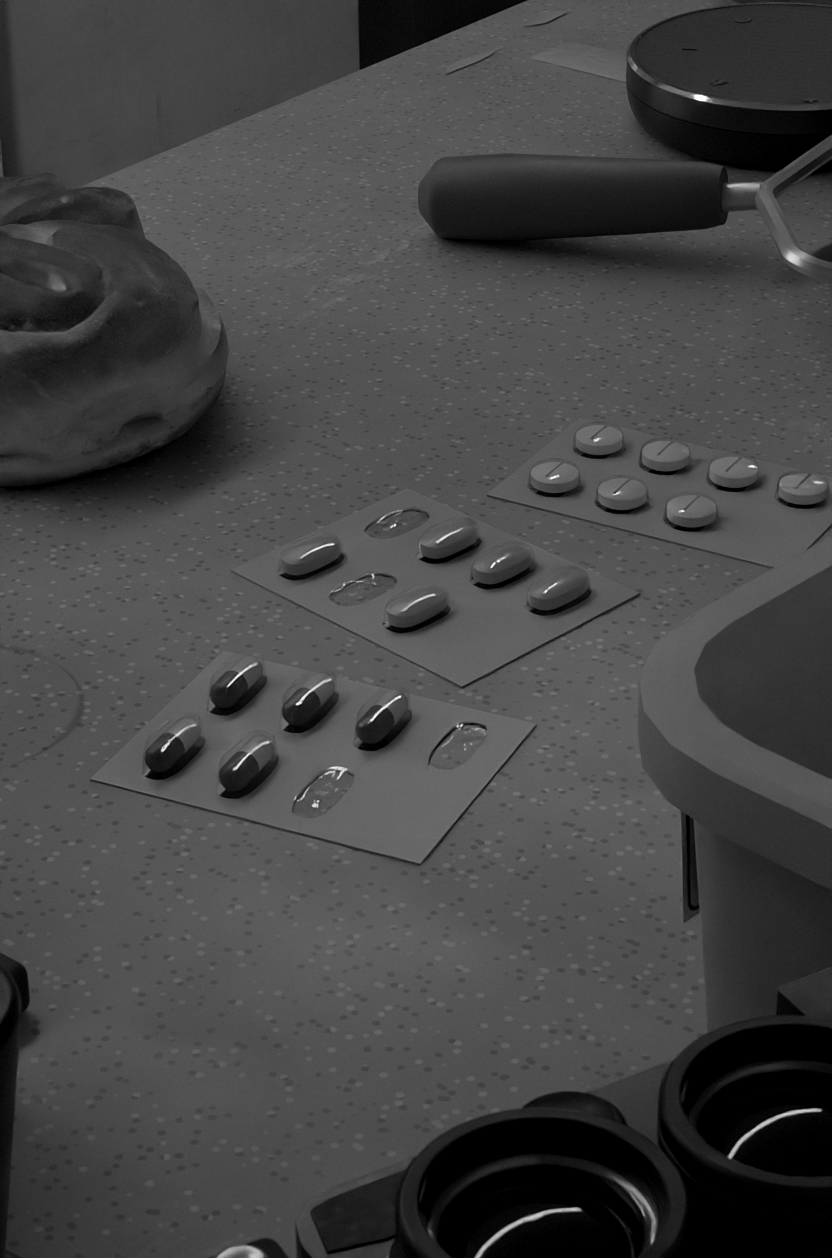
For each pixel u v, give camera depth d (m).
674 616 0.762
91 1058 0.610
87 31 2.922
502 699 0.728
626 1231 0.420
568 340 0.908
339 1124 0.591
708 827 0.524
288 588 0.777
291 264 0.962
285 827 0.681
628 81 1.054
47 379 0.812
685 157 1.038
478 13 3.498
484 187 0.958
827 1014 0.472
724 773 0.516
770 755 0.518
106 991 0.629
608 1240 0.418
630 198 0.947
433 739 0.712
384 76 1.114
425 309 0.930
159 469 0.838
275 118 1.077
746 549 0.791
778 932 0.536
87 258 0.842
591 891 0.658
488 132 1.062
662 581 0.778
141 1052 0.611
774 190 0.946
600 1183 0.429
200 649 0.752
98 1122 0.592
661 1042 0.611
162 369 0.826
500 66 1.121
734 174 1.023
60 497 0.824
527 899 0.656
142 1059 0.609
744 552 0.790
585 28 1.157
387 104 1.088
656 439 0.848
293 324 0.922
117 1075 0.605
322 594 0.774
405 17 3.396
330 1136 0.587
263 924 0.649
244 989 0.629
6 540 0.803
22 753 0.710
